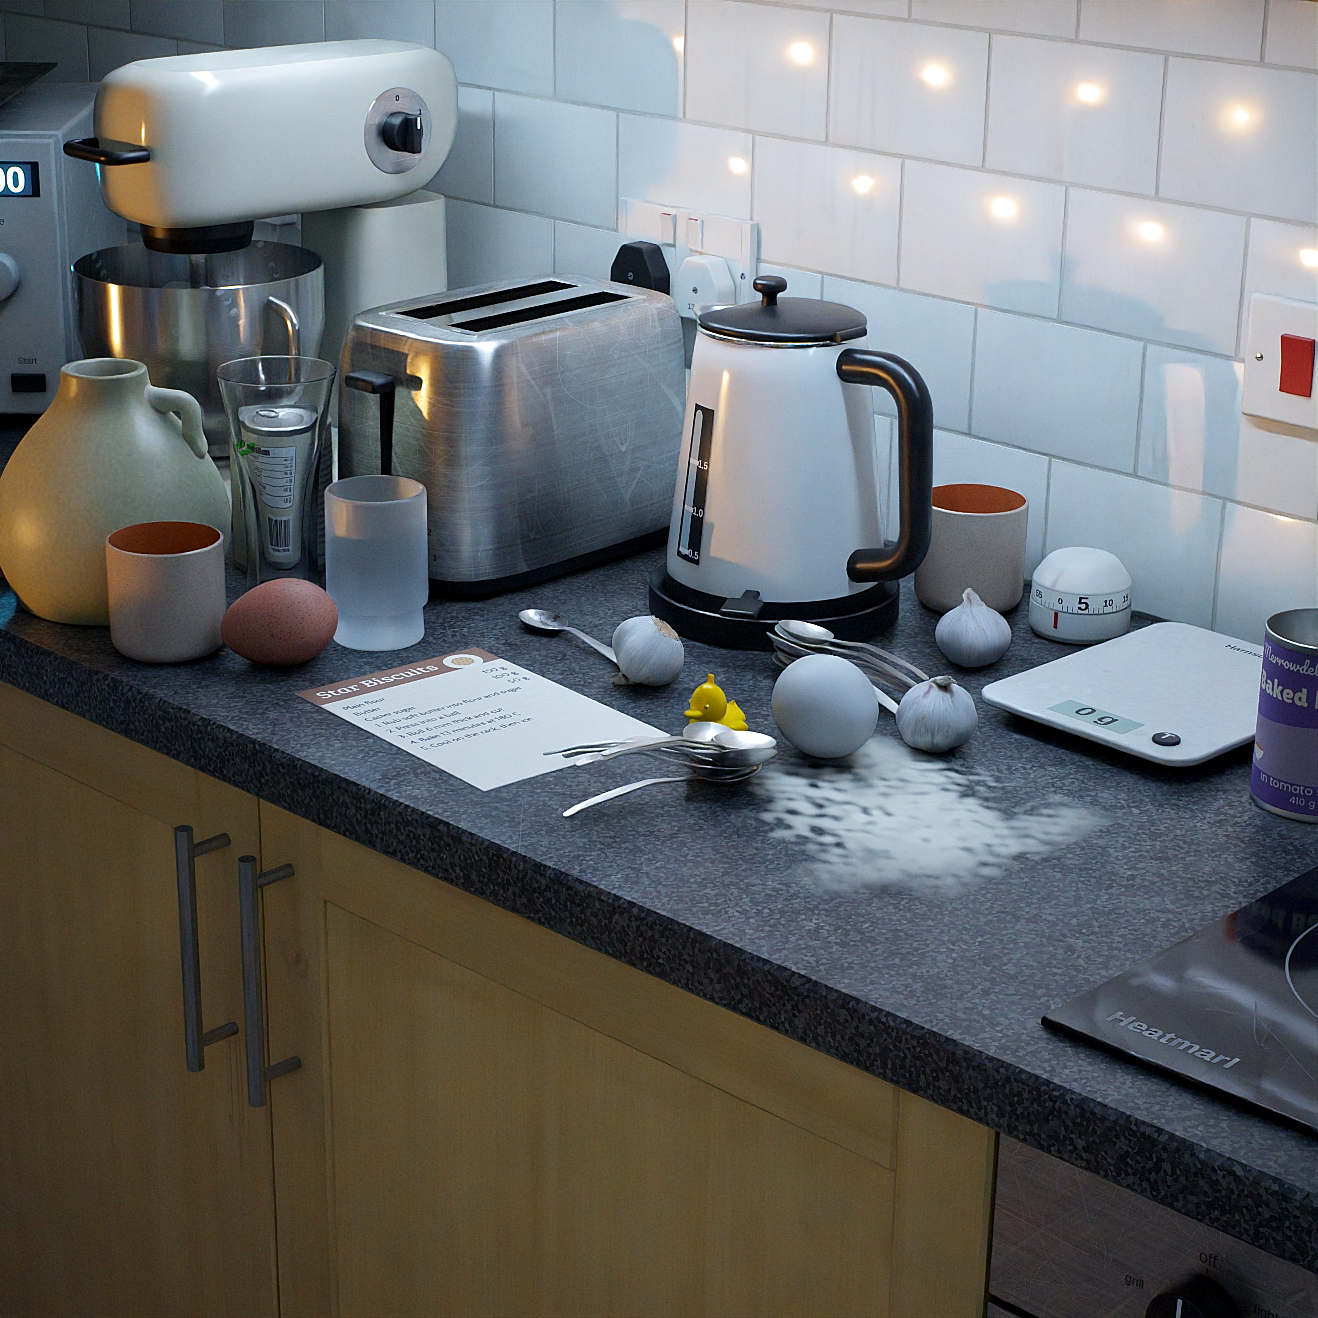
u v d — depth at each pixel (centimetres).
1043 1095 131.0
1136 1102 129.1
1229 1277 128.1
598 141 223.4
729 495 187.0
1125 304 190.7
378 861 167.8
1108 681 178.3
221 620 184.7
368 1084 175.2
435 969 167.2
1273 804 162.2
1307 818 161.1
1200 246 185.3
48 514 187.2
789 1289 151.2
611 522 204.2
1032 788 165.6
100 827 190.9
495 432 193.4
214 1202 192.2
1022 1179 136.0
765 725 174.8
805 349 183.9
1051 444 198.2
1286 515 185.7
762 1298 153.0
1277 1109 127.3
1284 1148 125.2
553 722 174.5
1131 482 194.0
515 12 226.6
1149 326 189.8
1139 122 186.3
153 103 204.5
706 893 150.6
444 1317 175.5
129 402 189.5
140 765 184.3
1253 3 177.9
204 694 178.5
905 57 199.1
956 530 192.7
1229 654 183.7
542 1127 163.4
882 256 205.2
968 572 193.5
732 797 163.5
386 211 220.9
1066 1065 132.5
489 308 201.5
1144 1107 128.6
